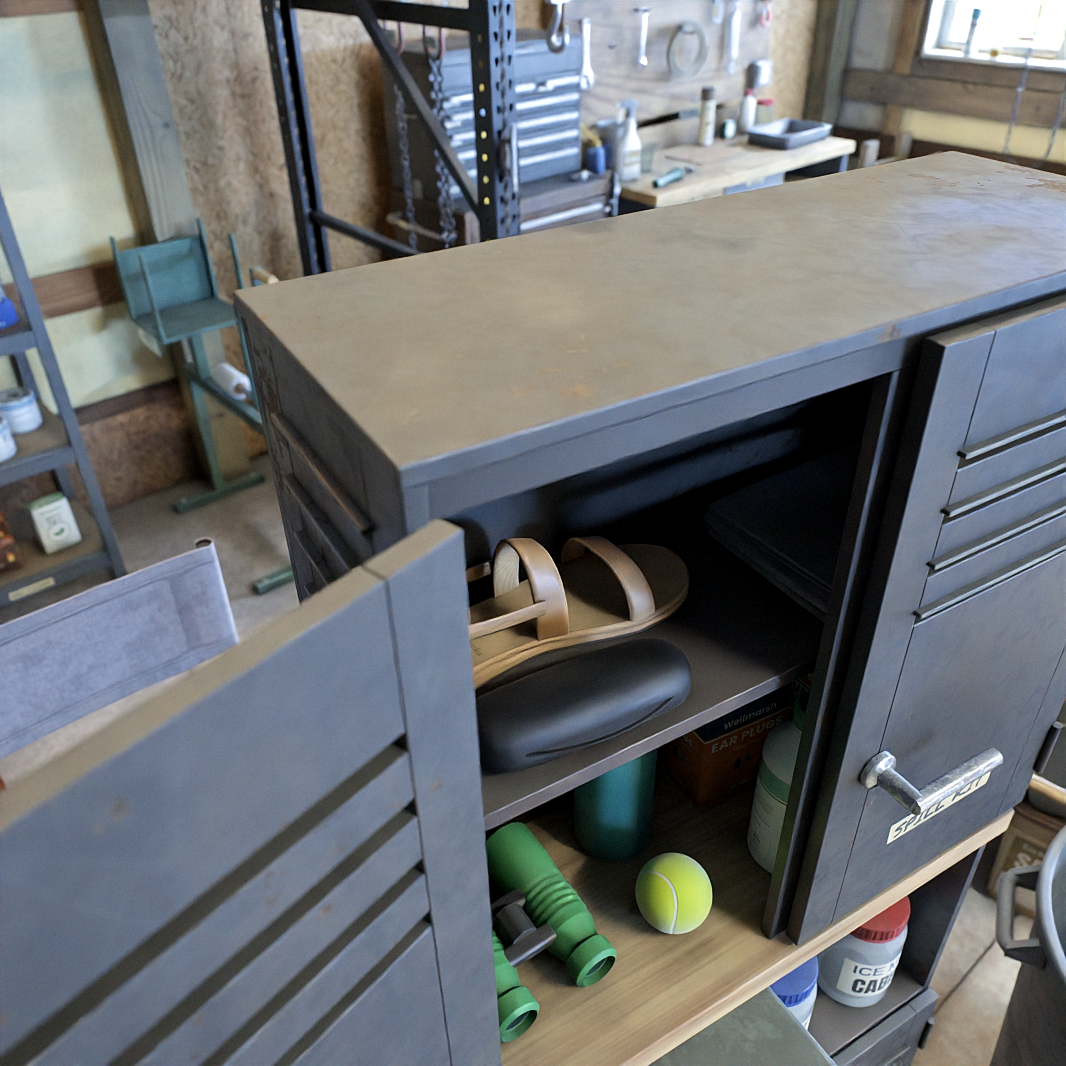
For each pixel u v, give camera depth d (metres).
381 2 2.436
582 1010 0.756
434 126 2.392
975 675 0.709
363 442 0.389
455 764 0.409
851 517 0.563
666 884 0.780
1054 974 1.178
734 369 0.431
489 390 0.415
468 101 3.128
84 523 3.085
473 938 0.485
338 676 0.326
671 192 3.578
